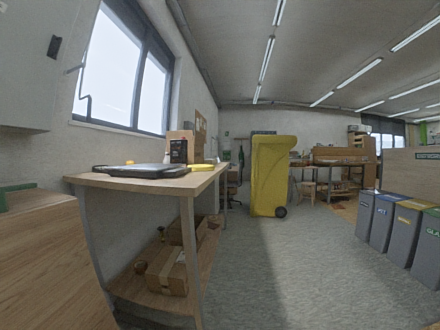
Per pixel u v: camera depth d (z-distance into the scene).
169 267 0.677
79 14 0.411
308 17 1.542
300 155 5.119
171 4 1.204
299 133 5.540
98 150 0.704
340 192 2.721
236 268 1.125
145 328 0.490
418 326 0.323
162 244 1.112
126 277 0.668
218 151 5.751
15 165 0.278
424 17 0.902
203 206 2.052
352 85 3.318
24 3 0.167
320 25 1.640
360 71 2.264
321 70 2.926
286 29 1.867
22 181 0.299
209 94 3.953
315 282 0.857
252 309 0.698
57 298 0.200
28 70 0.228
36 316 0.144
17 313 0.117
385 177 1.352
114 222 0.796
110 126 0.899
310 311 0.620
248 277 1.008
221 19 1.744
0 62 0.161
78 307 0.243
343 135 5.408
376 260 0.896
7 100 0.192
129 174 0.539
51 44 0.270
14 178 0.273
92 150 0.659
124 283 0.617
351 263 0.961
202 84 3.143
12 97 0.202
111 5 0.700
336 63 2.529
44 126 0.305
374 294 0.596
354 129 5.036
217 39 2.209
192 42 1.954
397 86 2.705
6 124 0.197
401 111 4.326
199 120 2.985
